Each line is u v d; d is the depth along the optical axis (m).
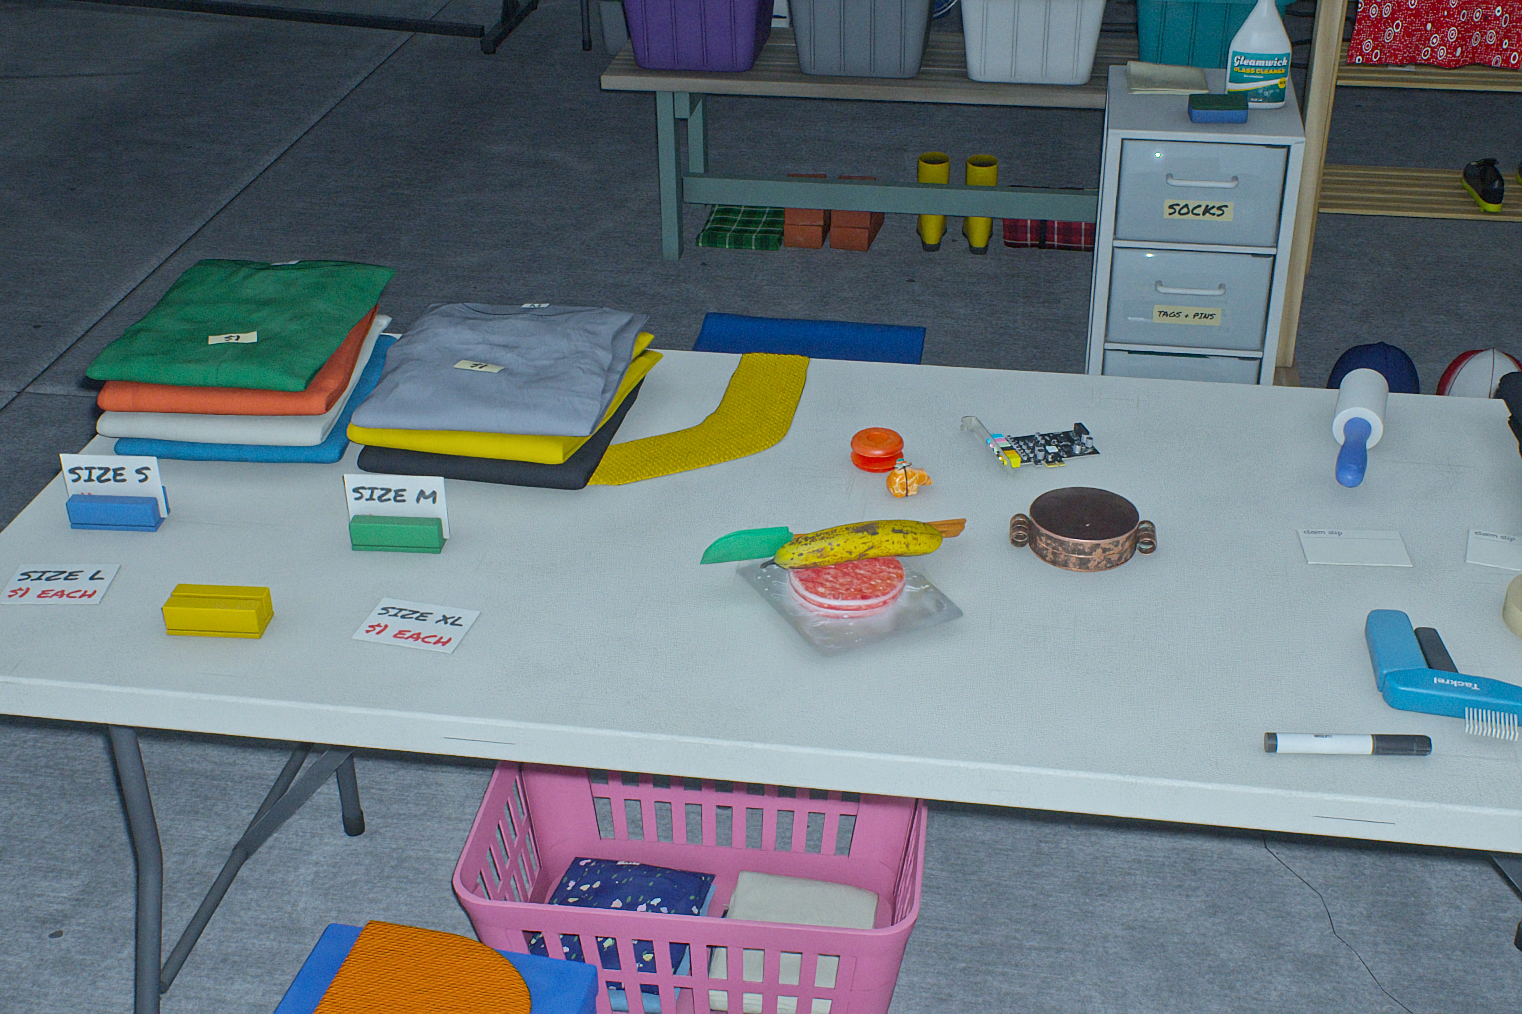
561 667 1.731
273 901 2.559
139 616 1.812
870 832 2.529
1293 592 1.824
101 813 2.724
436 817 2.707
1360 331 4.065
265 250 4.527
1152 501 1.977
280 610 1.818
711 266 4.412
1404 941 2.468
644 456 2.065
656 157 5.049
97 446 2.109
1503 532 1.915
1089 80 4.134
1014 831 2.666
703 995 2.260
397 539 1.899
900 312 4.178
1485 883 2.561
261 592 1.787
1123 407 2.161
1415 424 2.117
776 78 4.193
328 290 2.173
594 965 2.108
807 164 4.990
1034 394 2.192
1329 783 1.574
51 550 1.919
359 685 1.711
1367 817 1.565
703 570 1.871
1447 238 4.504
